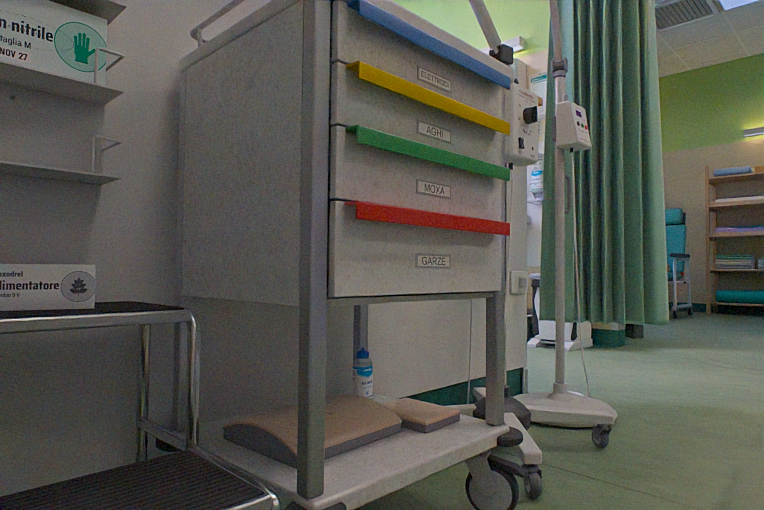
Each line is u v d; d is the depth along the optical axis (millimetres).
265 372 1116
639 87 1850
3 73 748
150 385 940
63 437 839
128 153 919
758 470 1189
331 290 668
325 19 674
